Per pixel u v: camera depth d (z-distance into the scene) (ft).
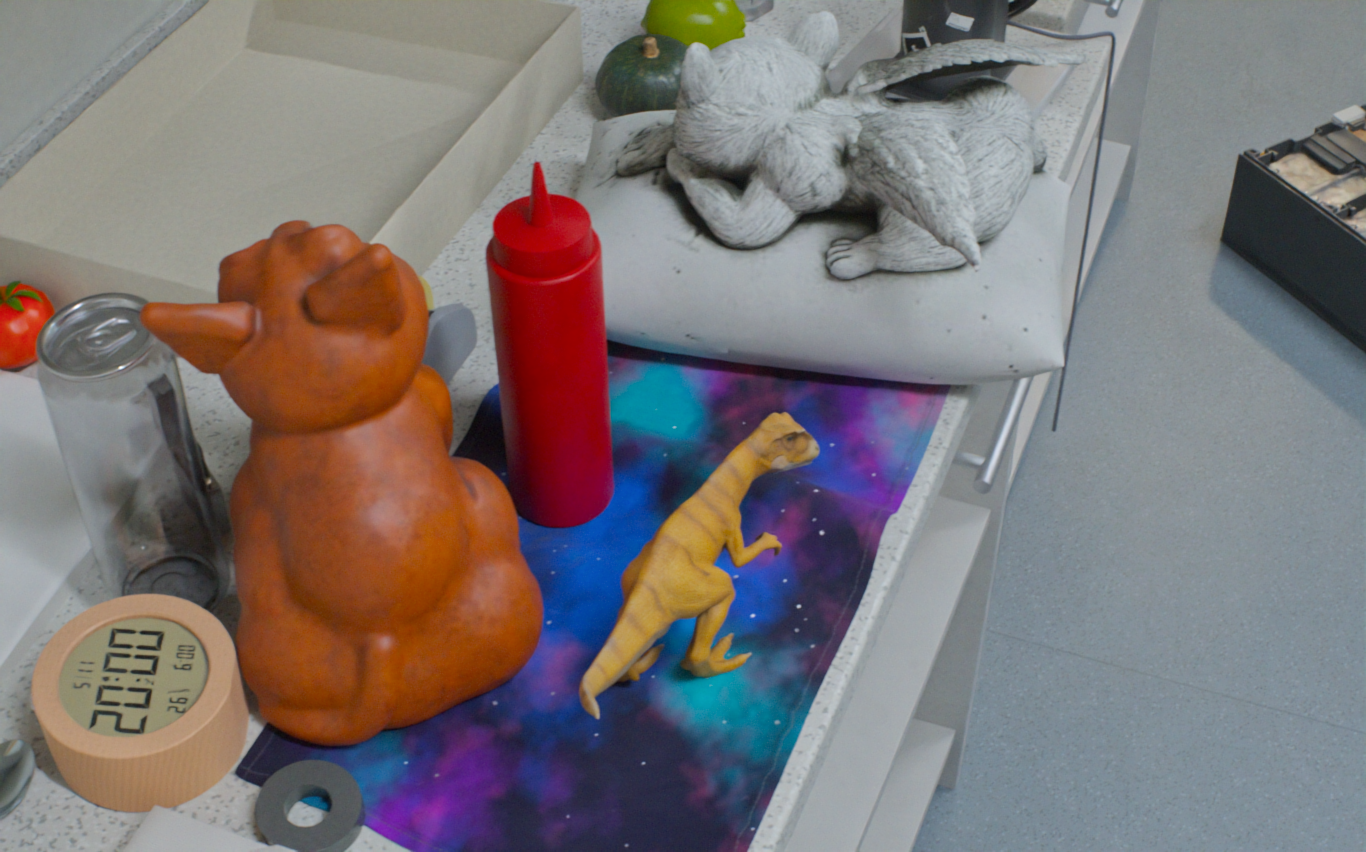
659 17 4.054
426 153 3.899
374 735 2.700
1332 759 6.301
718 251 3.224
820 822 4.521
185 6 4.137
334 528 2.540
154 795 2.617
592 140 3.644
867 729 4.738
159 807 2.584
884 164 2.997
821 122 3.125
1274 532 7.154
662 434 3.225
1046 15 4.372
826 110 3.158
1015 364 3.182
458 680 2.717
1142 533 7.162
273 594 2.640
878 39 4.192
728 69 3.122
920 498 3.133
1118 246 8.562
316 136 3.960
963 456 3.684
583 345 2.824
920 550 5.211
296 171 3.860
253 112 4.041
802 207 3.156
